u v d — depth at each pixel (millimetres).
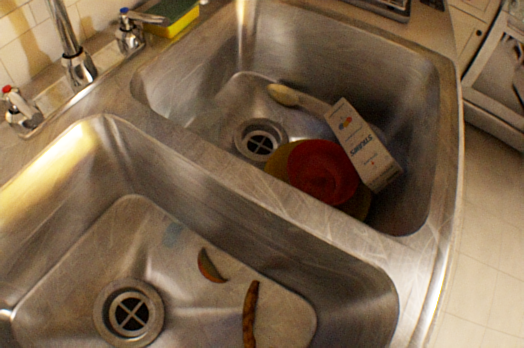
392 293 199
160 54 448
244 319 335
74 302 362
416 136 388
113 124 371
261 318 346
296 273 322
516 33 895
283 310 351
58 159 347
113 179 453
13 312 336
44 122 341
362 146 427
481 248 883
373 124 575
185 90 547
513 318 568
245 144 592
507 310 614
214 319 349
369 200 434
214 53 586
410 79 466
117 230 450
